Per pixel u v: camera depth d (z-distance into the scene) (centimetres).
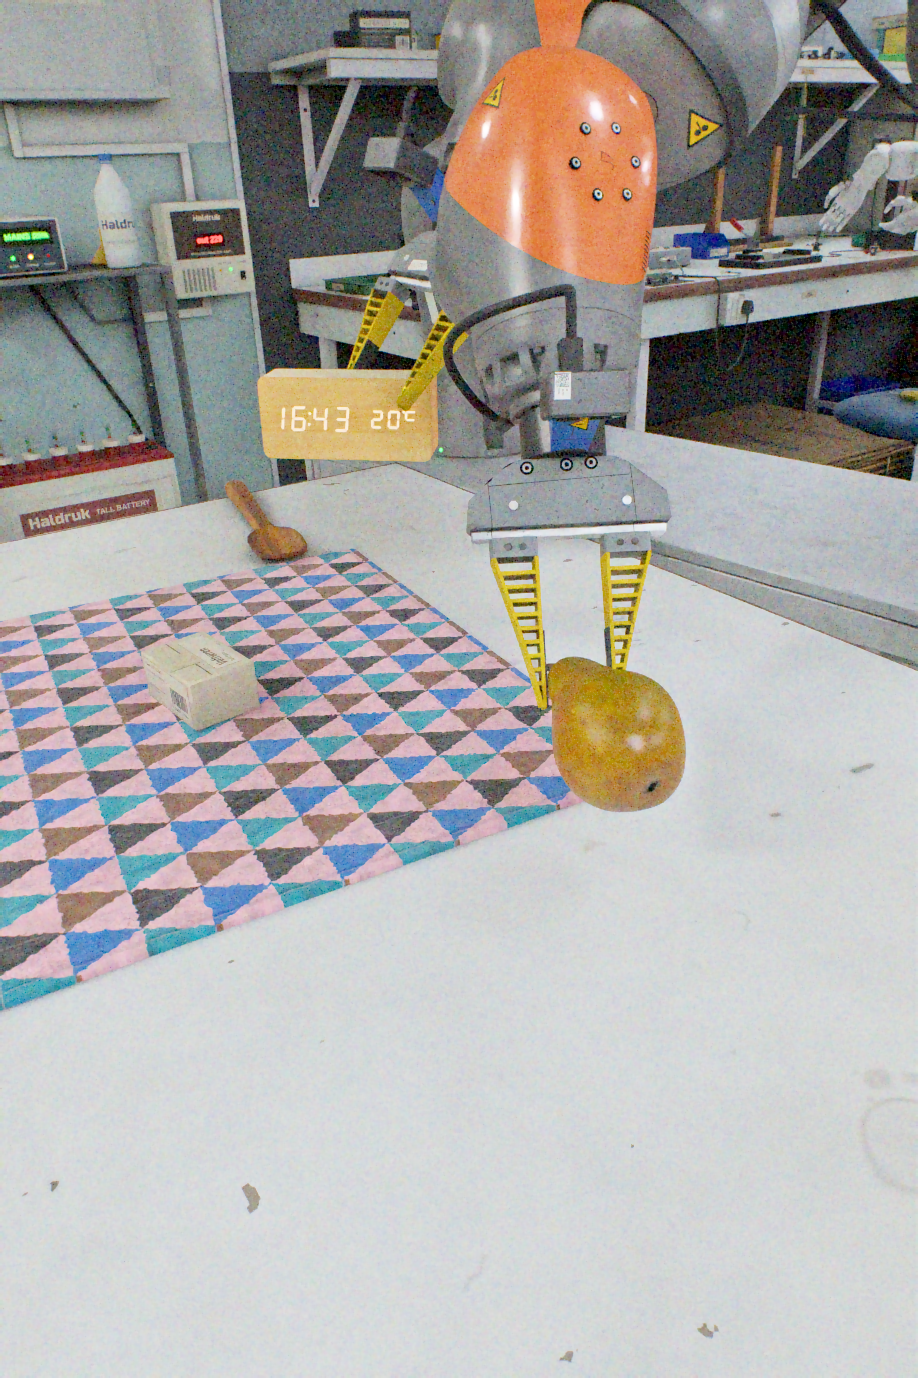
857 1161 40.2
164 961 52.1
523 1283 36.4
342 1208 39.3
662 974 49.9
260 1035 47.4
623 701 49.9
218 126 270.9
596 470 58.9
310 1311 35.8
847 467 336.1
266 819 62.6
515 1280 36.5
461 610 92.2
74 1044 47.3
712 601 91.8
